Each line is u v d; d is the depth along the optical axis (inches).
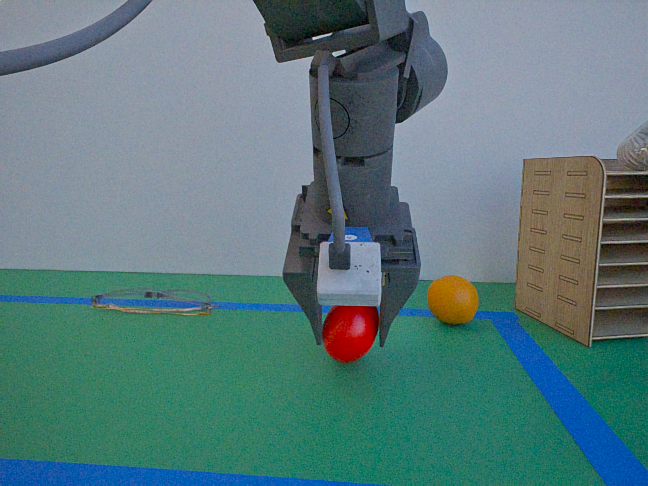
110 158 26.93
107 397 12.45
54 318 19.15
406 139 24.59
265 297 22.21
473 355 15.20
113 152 26.85
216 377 13.61
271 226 26.28
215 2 24.81
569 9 22.66
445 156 24.46
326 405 11.97
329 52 10.34
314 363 14.58
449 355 15.20
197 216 26.77
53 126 27.09
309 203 13.84
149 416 11.47
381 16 9.65
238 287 24.13
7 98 27.20
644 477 9.19
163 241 27.28
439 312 17.61
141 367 14.33
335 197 8.80
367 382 13.26
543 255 18.21
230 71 25.26
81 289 23.83
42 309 20.41
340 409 11.77
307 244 12.48
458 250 25.11
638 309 19.21
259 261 26.69
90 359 14.96
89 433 10.75
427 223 25.11
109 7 25.60
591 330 15.78
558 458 9.79
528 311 19.32
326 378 13.52
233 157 25.96
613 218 15.49
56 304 21.16
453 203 24.77
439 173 24.63
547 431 10.79
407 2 23.56
